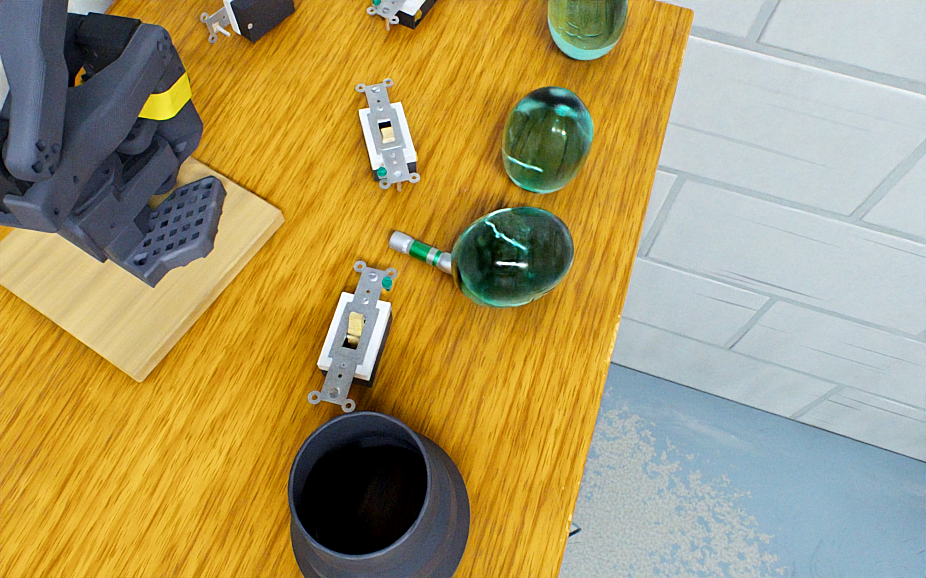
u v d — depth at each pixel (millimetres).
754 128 795
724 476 1392
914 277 931
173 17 592
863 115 731
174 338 447
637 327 1318
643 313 1262
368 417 305
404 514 407
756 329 1181
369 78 566
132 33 386
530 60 580
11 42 299
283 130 538
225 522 402
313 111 548
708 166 874
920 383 1158
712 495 1374
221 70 566
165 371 444
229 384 441
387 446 394
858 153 777
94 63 399
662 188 942
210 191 471
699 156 864
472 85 565
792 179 846
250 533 400
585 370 452
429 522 301
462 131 543
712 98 778
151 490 410
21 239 470
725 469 1398
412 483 416
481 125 546
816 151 795
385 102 521
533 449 427
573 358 456
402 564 307
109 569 389
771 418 1451
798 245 952
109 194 406
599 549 1321
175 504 406
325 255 487
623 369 1493
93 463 416
